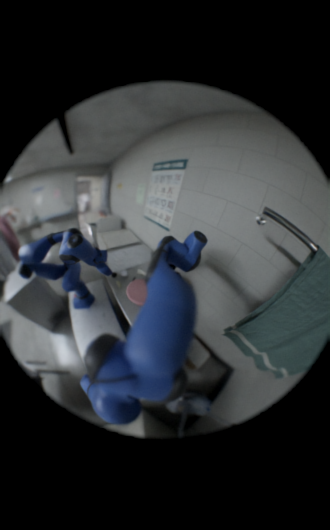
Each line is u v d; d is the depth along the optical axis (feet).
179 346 0.308
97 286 2.622
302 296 0.356
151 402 1.097
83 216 13.638
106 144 2.485
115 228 5.294
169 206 2.712
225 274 2.051
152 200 3.190
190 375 2.250
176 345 0.305
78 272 1.618
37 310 1.336
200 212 2.094
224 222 1.762
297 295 0.411
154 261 0.768
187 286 0.622
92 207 14.025
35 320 1.152
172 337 0.324
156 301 0.481
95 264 1.353
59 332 2.037
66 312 2.854
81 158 3.372
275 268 1.166
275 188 0.762
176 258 1.151
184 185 2.128
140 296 1.814
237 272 1.818
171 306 0.443
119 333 1.797
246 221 1.421
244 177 1.104
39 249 0.714
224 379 1.829
